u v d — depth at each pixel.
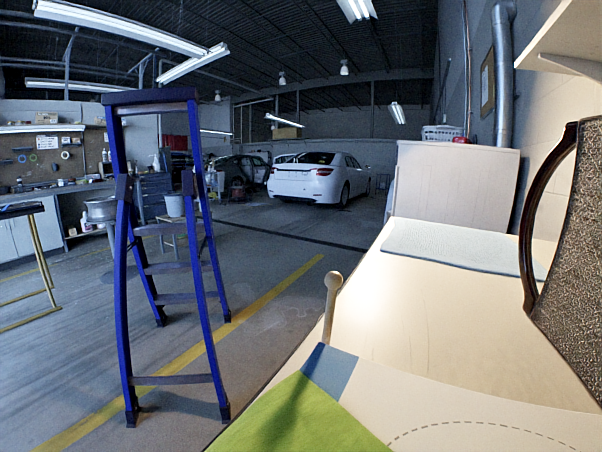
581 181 0.149
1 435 0.412
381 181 10.522
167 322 1.400
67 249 2.418
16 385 0.660
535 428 0.059
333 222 4.148
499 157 0.806
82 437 0.572
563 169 0.495
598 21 0.153
